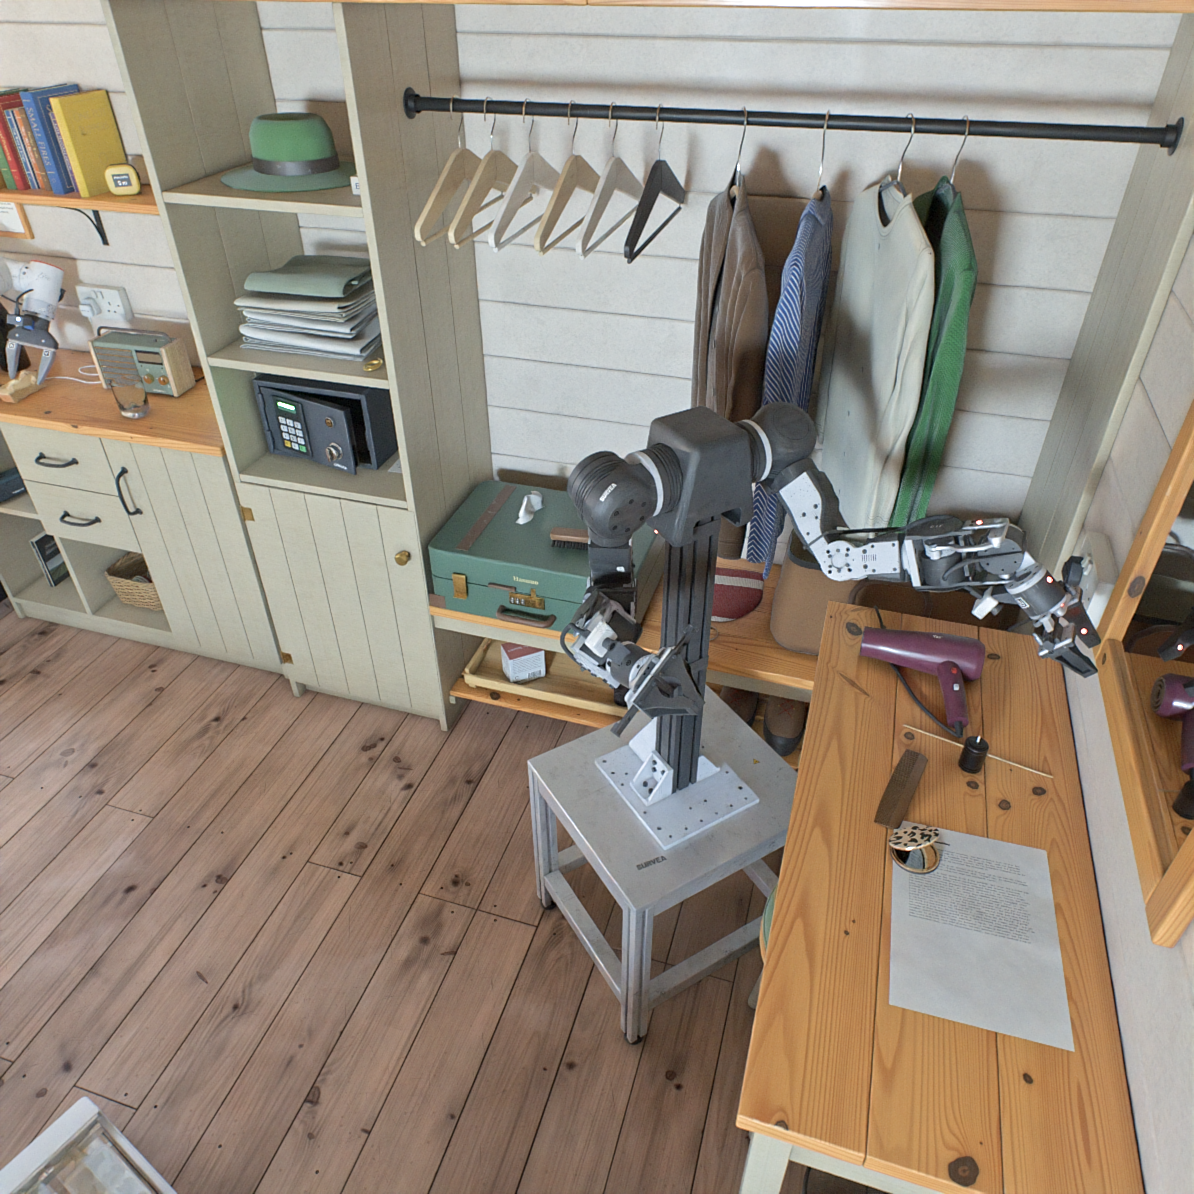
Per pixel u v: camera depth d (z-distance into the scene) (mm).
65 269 2576
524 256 2137
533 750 2480
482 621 2242
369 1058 1804
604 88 1875
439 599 2227
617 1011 1880
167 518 2445
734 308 1635
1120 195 1709
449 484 2260
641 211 1619
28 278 2431
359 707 2625
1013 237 1803
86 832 2264
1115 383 1525
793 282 1525
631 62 1832
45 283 2440
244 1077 1776
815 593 2003
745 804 1706
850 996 1108
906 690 1552
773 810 1707
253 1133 1693
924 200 1679
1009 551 1201
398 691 2498
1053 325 1873
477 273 2198
